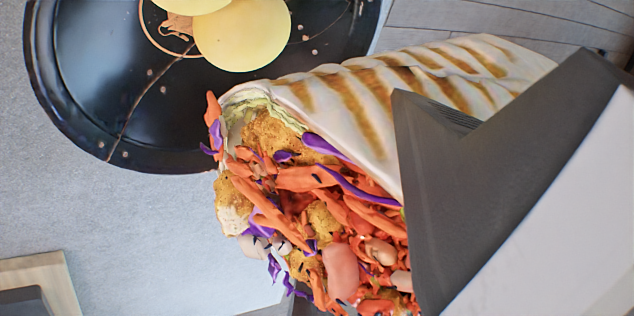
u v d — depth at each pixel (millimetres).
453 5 1370
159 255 410
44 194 301
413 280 59
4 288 323
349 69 120
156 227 381
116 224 356
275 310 2380
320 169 107
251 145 132
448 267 53
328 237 114
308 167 111
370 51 346
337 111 100
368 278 114
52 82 182
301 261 124
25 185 287
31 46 163
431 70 112
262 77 261
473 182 52
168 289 457
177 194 364
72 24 180
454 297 51
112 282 408
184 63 244
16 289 328
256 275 513
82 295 402
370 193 103
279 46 212
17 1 203
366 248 108
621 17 1896
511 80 108
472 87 105
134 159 233
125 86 224
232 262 472
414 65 112
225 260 463
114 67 215
